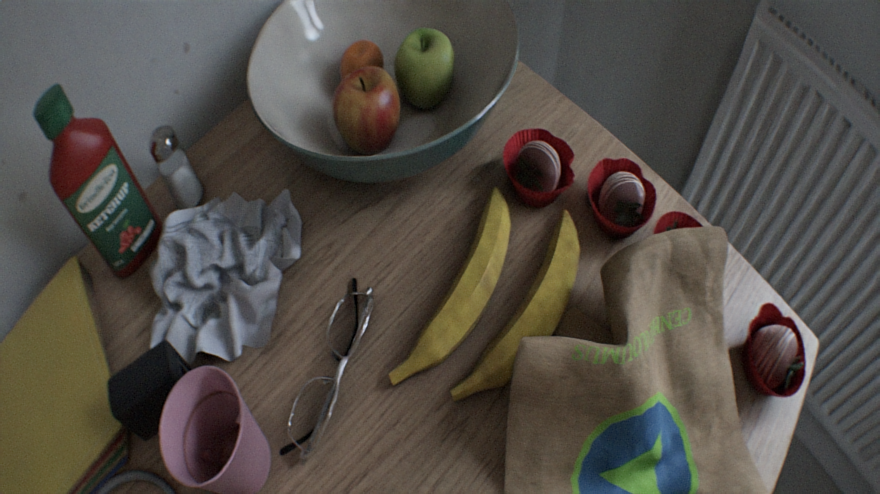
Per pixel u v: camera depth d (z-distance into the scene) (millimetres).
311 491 325
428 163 392
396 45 548
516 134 451
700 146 946
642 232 427
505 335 350
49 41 331
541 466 317
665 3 847
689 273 324
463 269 382
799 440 996
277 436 345
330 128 492
